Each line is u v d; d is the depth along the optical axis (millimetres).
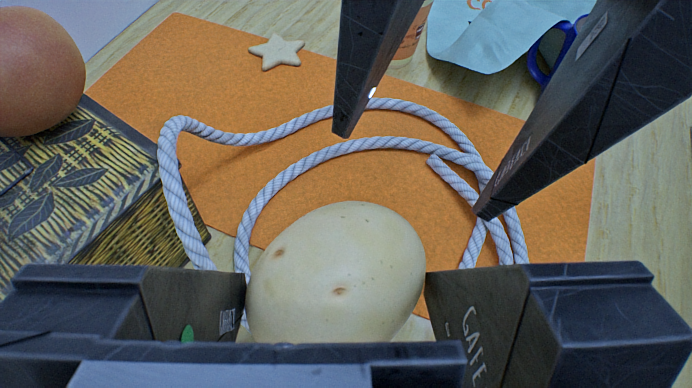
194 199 385
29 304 72
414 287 153
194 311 105
